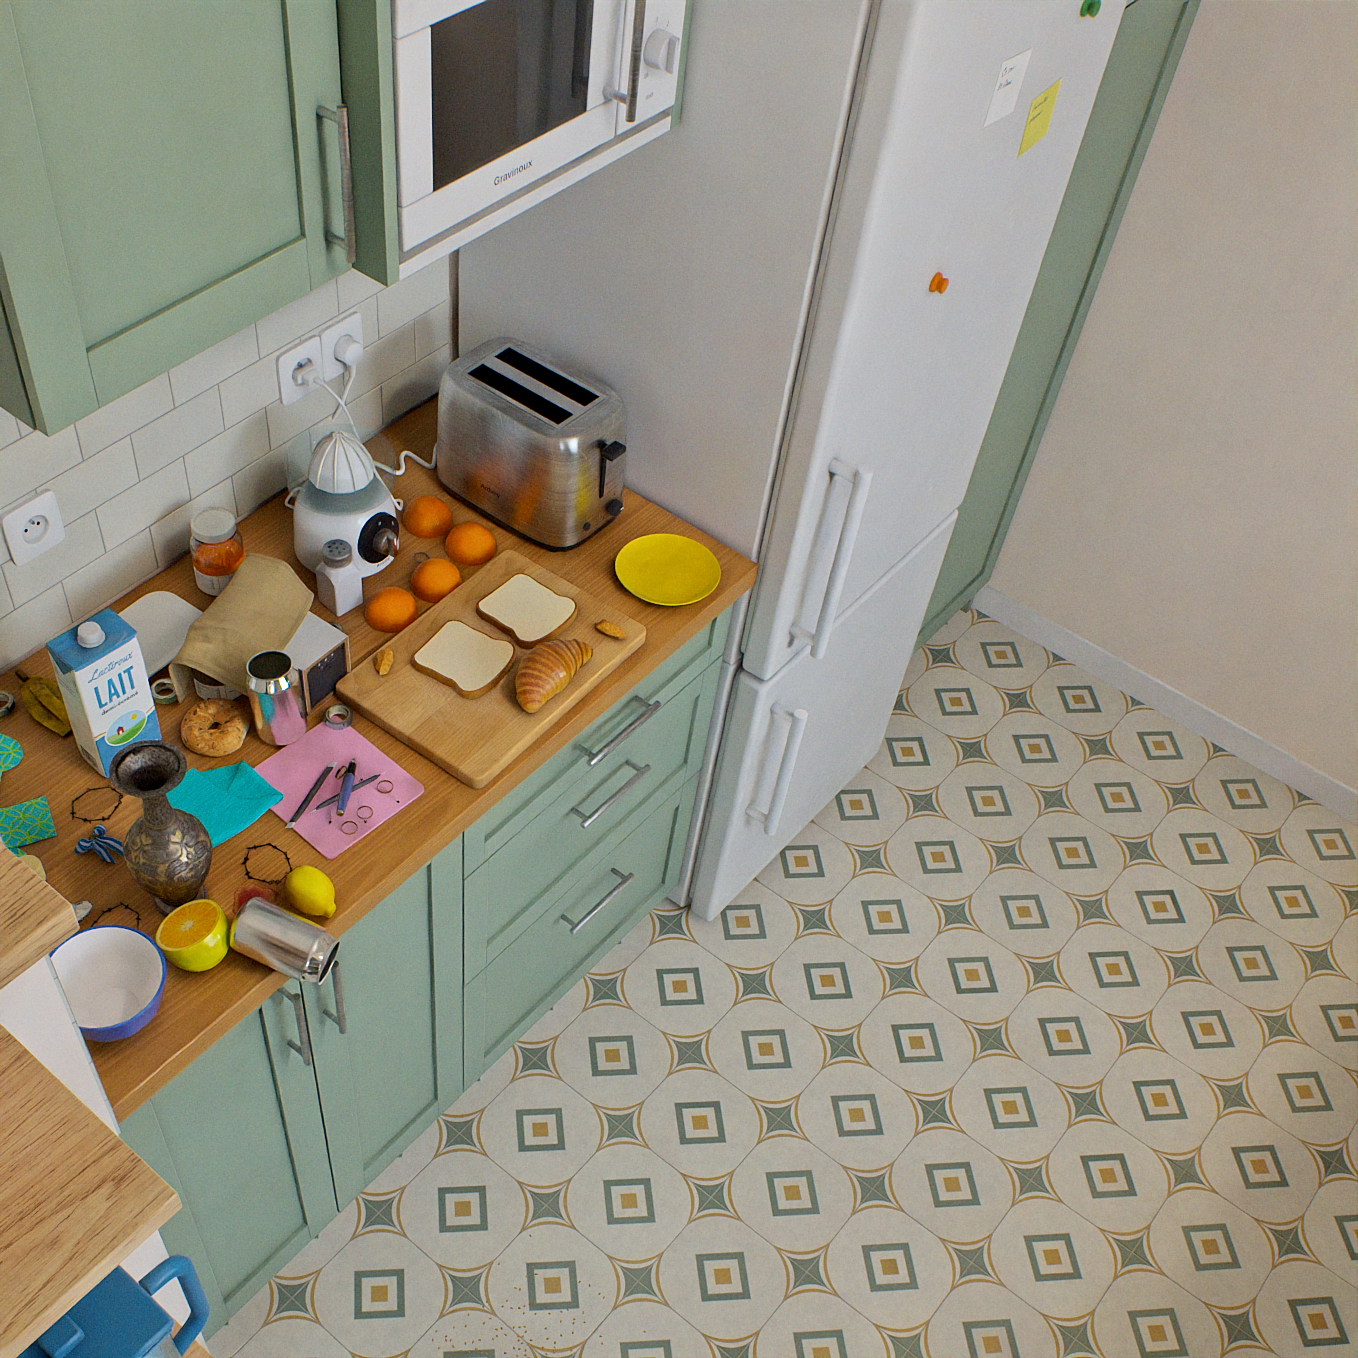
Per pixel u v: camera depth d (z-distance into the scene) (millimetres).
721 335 1902
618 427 2008
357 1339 2318
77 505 1866
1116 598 3122
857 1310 2376
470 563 2075
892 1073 2643
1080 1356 2341
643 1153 2531
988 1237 2460
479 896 2064
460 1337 2327
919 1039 2688
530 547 2105
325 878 1688
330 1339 2317
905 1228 2465
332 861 1756
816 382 1845
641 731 2189
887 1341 2346
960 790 3053
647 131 1705
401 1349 2311
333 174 1433
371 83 1352
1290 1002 2765
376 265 1504
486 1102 2580
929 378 2071
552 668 1865
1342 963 2823
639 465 2153
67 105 1176
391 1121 2310
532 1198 2474
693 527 2144
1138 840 2990
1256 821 3033
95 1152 1020
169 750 1555
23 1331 943
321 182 1427
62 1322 1145
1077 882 2919
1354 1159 2569
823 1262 2424
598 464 2014
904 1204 2491
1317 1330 2378
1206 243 2551
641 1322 2352
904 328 1900
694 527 2145
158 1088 1601
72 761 1835
